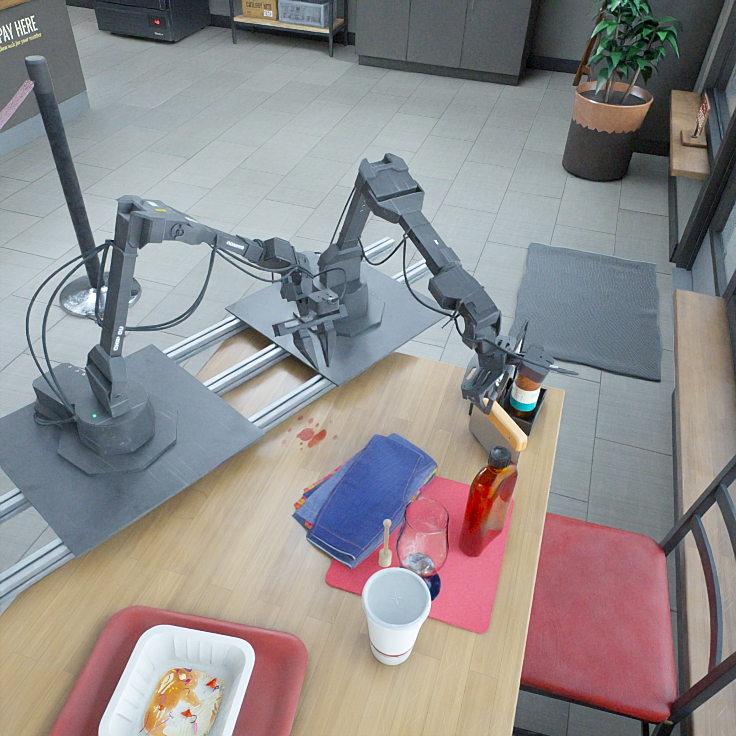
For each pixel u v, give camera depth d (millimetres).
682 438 1757
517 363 1119
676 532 1451
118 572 1082
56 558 1071
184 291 2984
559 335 2818
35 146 4074
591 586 1404
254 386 1424
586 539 1497
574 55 5380
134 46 5626
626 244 3419
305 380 1443
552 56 5433
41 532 2015
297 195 3716
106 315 1121
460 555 1121
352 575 1086
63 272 3065
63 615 1025
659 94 4049
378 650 959
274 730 898
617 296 3051
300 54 5630
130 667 921
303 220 3505
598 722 1656
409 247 3334
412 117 4649
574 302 3004
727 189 2906
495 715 934
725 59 3636
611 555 1464
